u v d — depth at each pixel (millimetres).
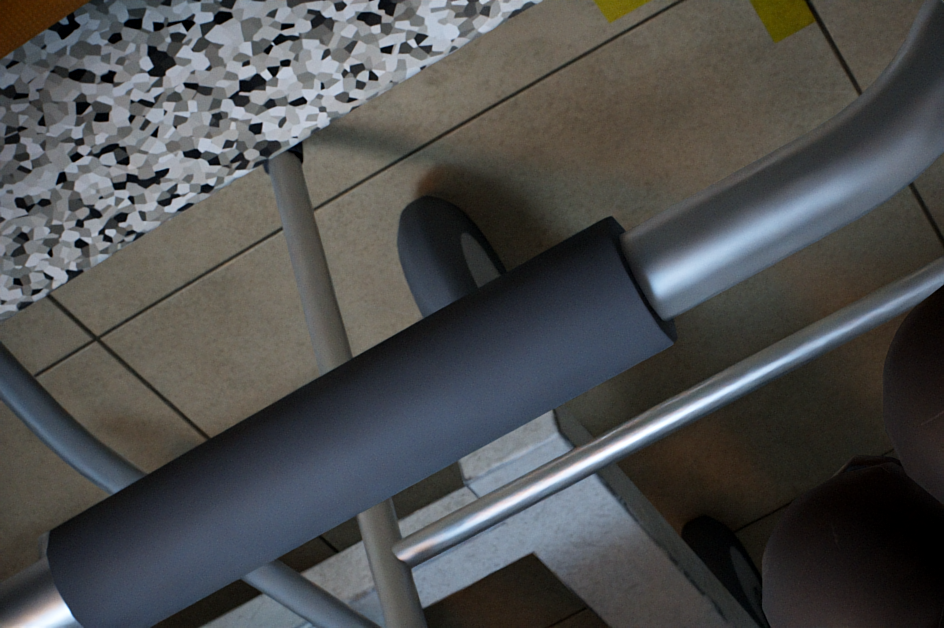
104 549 496
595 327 470
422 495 1842
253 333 1643
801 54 1567
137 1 320
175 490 494
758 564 2045
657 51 1531
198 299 1601
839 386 1872
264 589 1068
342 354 1320
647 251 472
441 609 1973
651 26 1512
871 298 1152
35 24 314
